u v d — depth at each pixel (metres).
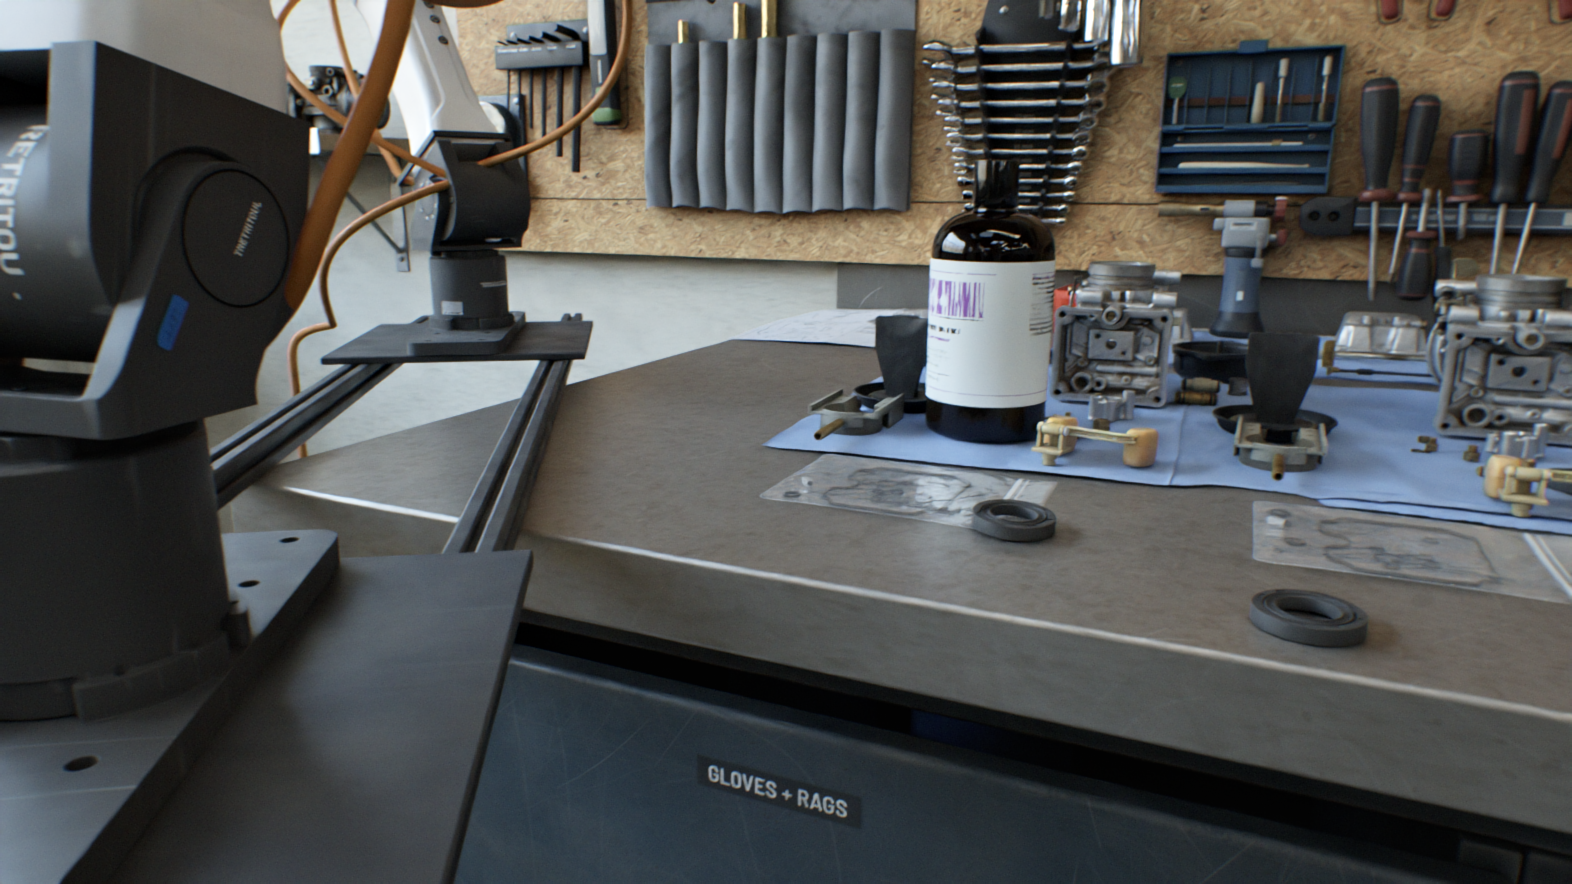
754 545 0.451
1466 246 0.996
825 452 0.608
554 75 1.394
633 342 1.475
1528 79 0.917
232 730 0.245
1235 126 1.041
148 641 0.238
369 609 0.315
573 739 0.533
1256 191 1.047
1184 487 0.539
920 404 0.701
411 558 0.359
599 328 1.495
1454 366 0.630
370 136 0.259
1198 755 0.416
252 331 0.247
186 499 0.244
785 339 1.041
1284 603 0.378
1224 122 1.054
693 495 0.523
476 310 0.850
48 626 0.225
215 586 0.256
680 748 0.503
